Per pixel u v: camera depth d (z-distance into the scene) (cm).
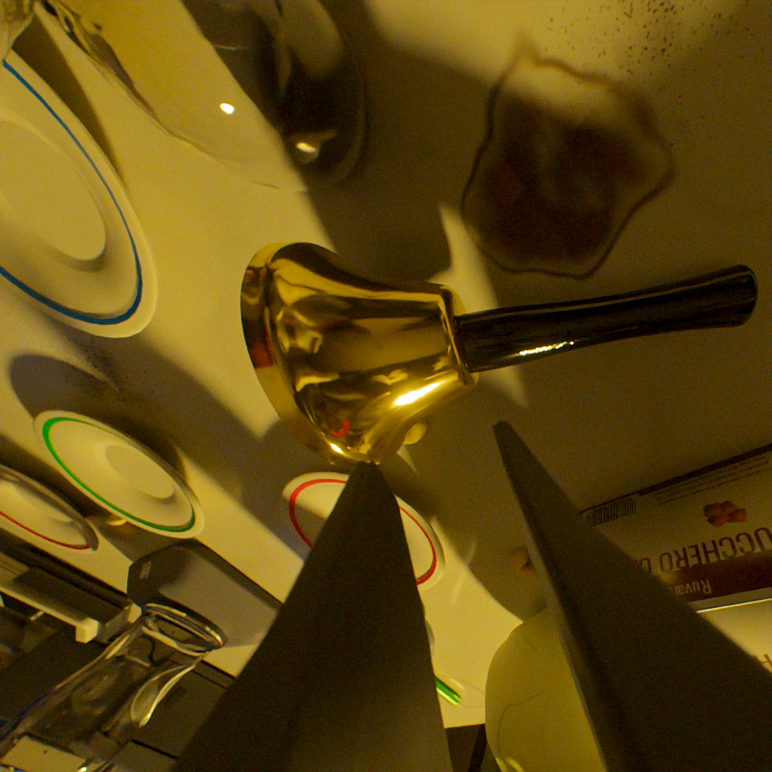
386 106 11.4
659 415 15.6
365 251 14.1
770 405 14.4
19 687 48.0
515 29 9.9
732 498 14.1
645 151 10.8
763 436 15.3
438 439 18.8
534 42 9.9
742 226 11.4
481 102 10.9
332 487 20.9
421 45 10.4
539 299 13.8
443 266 13.8
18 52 12.5
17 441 26.9
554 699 18.5
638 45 9.6
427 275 14.1
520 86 10.5
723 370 14.0
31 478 29.2
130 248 14.5
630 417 15.9
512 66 10.2
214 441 22.5
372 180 12.6
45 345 20.5
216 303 16.7
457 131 11.4
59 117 12.0
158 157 13.5
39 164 14.1
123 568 37.0
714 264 12.1
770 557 11.4
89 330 17.0
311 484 20.7
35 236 15.9
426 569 23.8
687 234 11.8
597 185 11.4
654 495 17.0
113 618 39.3
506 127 11.1
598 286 13.2
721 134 10.3
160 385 20.5
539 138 11.1
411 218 13.1
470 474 19.8
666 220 11.6
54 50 12.2
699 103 10.0
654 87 10.0
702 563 12.7
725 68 9.5
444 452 19.3
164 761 43.5
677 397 15.0
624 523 16.7
